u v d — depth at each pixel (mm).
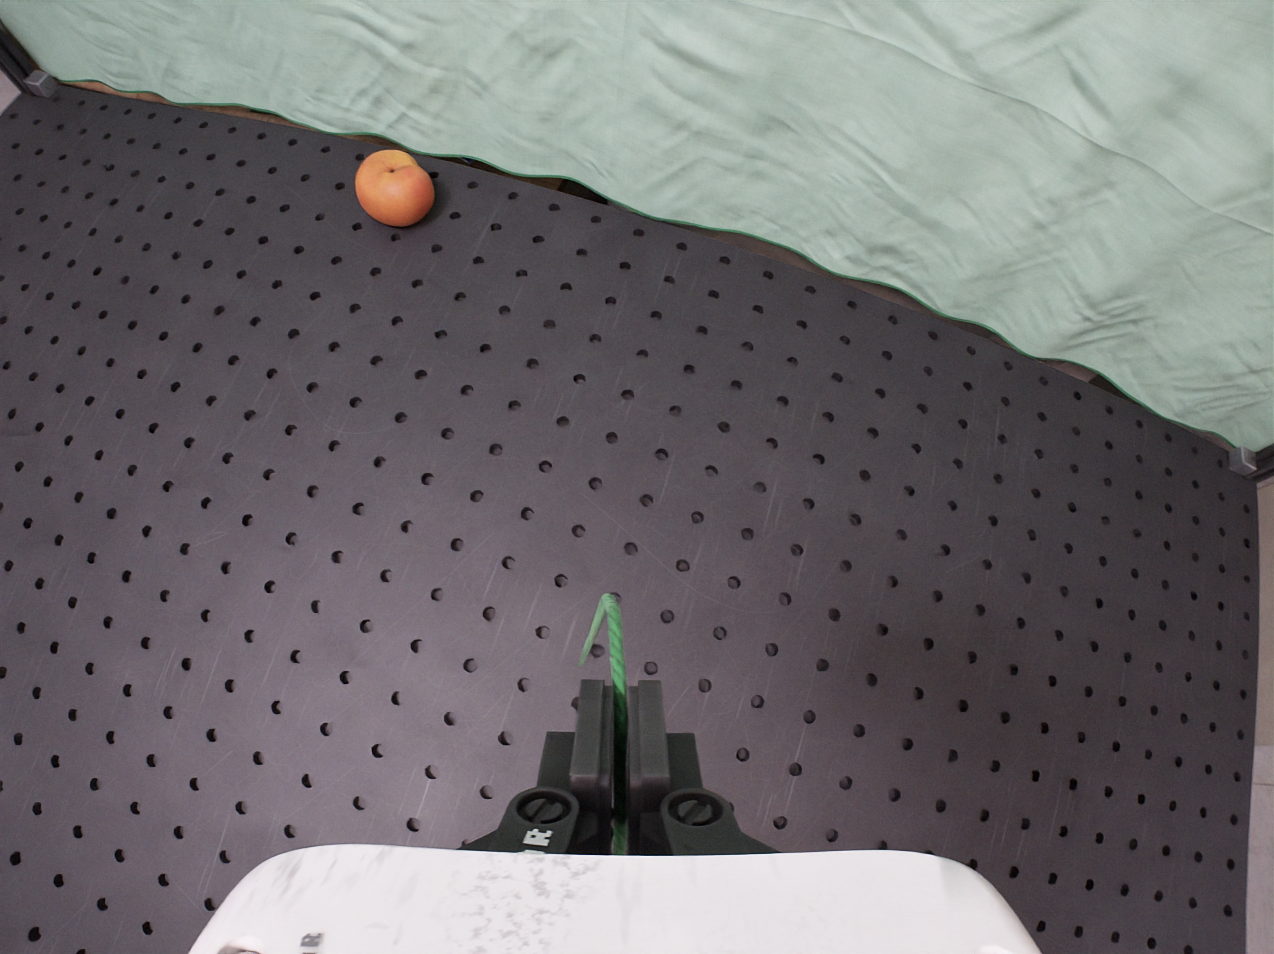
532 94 680
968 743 630
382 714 592
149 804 535
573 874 78
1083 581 698
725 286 774
